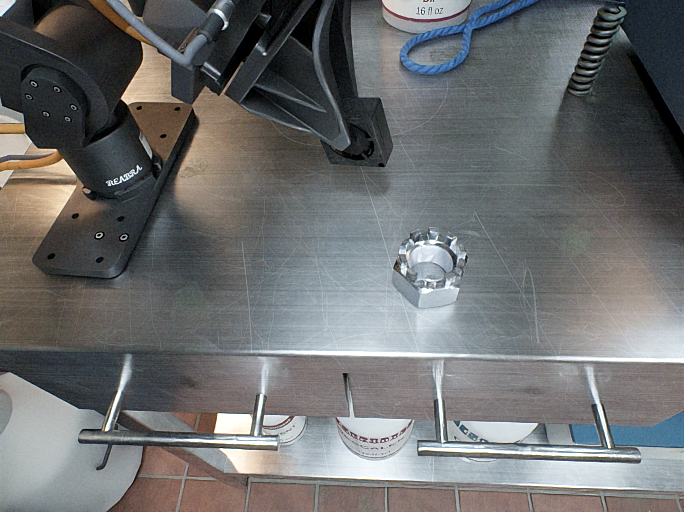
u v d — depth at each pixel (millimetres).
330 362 306
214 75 252
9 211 389
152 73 499
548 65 465
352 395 376
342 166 398
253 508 1009
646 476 825
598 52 396
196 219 372
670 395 341
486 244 341
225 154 415
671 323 296
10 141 857
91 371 356
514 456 345
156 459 1081
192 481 1048
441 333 301
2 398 762
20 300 336
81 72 271
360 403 393
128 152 352
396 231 353
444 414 366
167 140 414
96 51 282
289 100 282
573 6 528
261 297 325
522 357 289
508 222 351
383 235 351
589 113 419
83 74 272
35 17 299
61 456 802
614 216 349
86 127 308
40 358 325
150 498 1033
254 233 360
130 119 349
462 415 410
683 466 831
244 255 348
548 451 344
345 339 303
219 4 220
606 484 821
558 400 362
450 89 452
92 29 286
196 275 340
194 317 319
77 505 896
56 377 372
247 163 407
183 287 334
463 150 400
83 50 275
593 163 382
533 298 312
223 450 893
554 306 308
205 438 364
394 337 301
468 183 377
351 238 351
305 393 377
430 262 334
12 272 351
